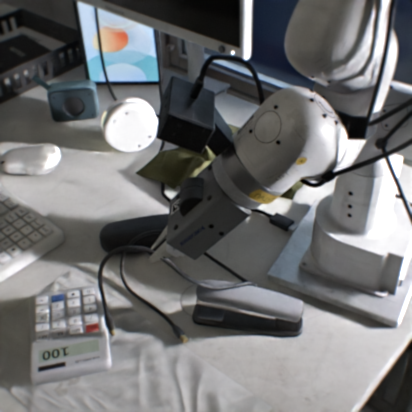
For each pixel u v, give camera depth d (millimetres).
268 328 811
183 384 757
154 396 745
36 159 1066
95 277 901
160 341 808
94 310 828
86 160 1127
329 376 761
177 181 1066
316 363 777
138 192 1051
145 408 733
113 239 908
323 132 552
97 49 1283
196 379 762
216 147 588
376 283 831
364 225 815
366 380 756
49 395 750
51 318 823
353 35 535
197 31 903
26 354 798
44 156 1067
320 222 848
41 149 1079
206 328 824
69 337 795
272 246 941
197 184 639
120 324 832
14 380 768
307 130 546
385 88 596
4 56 1371
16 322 839
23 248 920
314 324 824
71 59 1410
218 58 553
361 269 829
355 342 800
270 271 882
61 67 1369
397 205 871
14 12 1504
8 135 1197
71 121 1231
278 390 748
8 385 763
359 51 545
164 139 557
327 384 753
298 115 548
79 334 798
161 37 1971
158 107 1263
